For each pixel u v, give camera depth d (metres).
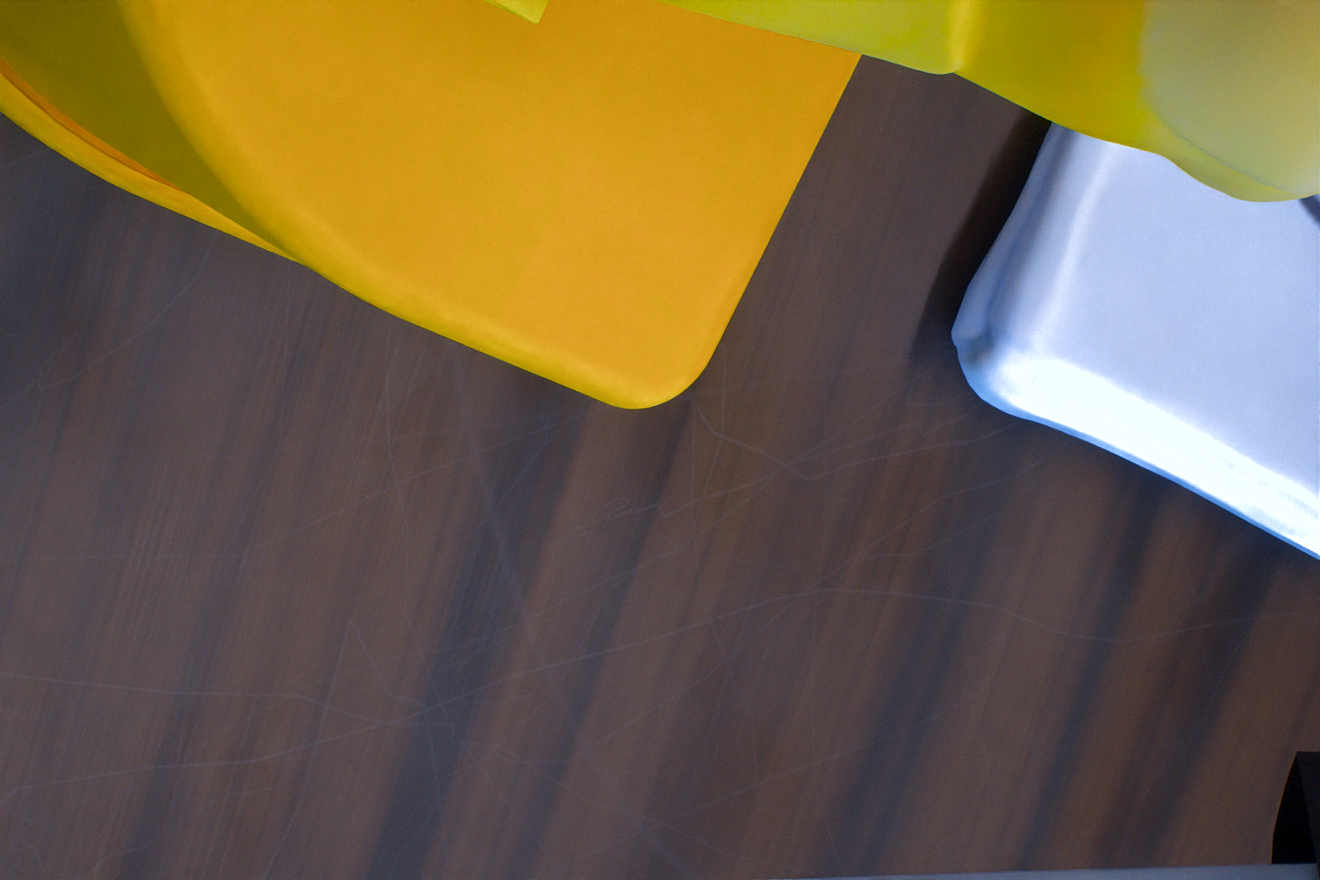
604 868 0.365
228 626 0.324
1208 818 0.424
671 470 0.350
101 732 0.320
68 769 0.319
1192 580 0.406
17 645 0.311
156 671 0.321
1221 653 0.414
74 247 0.299
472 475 0.335
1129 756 0.411
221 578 0.321
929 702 0.386
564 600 0.348
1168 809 0.419
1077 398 0.367
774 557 0.363
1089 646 0.399
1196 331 0.374
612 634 0.354
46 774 0.318
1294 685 0.425
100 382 0.306
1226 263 0.374
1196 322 0.374
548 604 0.347
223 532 0.320
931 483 0.374
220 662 0.325
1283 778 0.430
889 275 0.359
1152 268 0.367
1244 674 0.418
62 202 0.297
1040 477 0.384
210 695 0.326
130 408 0.309
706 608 0.360
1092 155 0.359
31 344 0.300
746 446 0.355
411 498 0.331
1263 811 0.431
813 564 0.367
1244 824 0.429
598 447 0.343
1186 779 0.419
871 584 0.374
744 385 0.352
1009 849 0.404
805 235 0.349
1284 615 0.419
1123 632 0.402
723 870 0.376
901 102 0.351
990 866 0.403
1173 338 0.372
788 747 0.375
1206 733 0.418
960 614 0.384
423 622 0.338
